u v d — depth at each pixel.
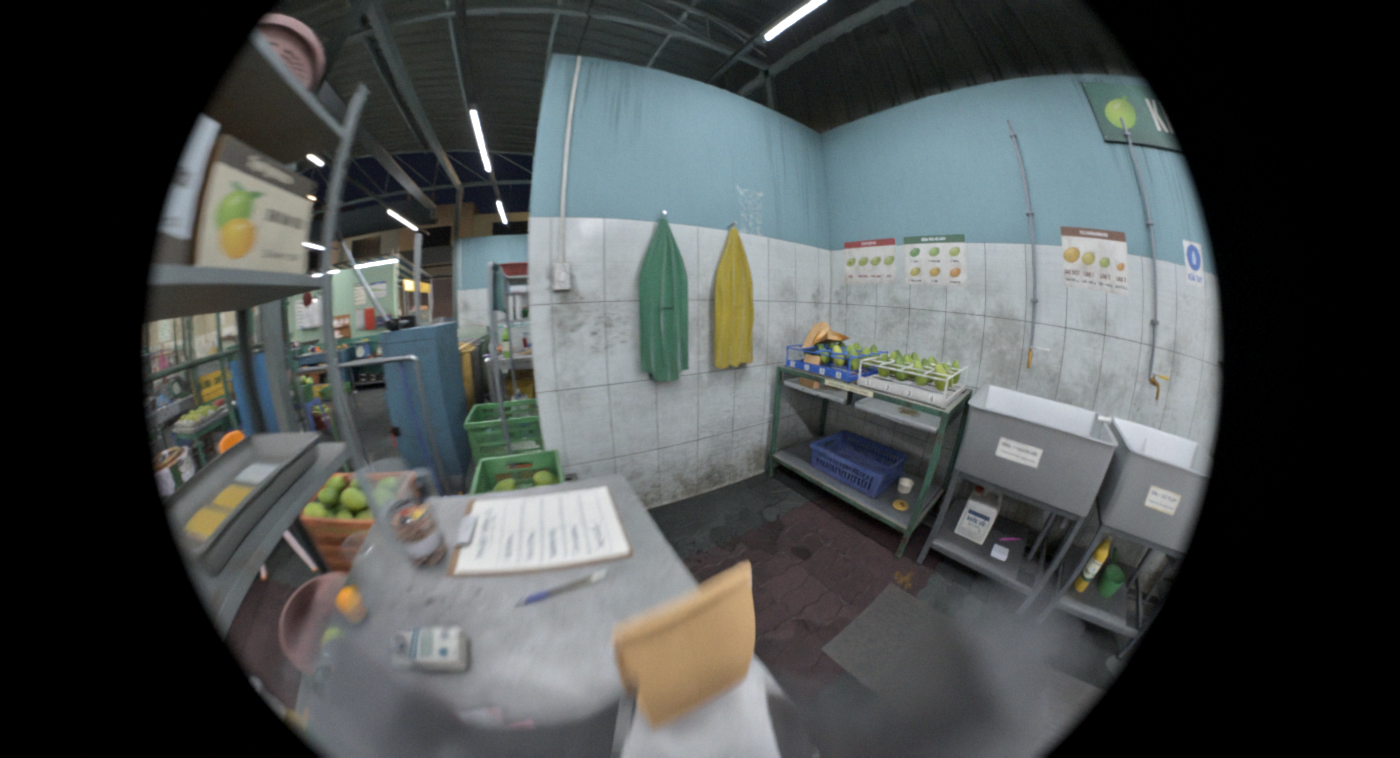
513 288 5.169
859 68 1.394
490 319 1.287
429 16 0.750
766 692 0.070
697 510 1.679
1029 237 0.789
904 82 1.144
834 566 1.135
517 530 0.452
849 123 1.619
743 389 1.856
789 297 1.917
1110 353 0.425
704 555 1.311
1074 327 0.625
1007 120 0.640
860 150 1.617
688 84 1.358
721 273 1.572
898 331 1.644
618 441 1.539
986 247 1.037
